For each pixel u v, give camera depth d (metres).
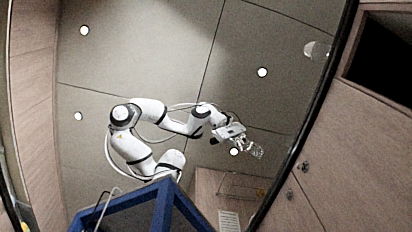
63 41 1.406
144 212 0.621
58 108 1.616
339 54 0.500
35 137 1.372
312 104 0.576
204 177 1.775
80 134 1.722
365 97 0.398
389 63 0.511
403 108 0.299
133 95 1.610
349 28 0.472
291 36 1.481
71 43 1.418
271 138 1.815
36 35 1.124
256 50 1.517
